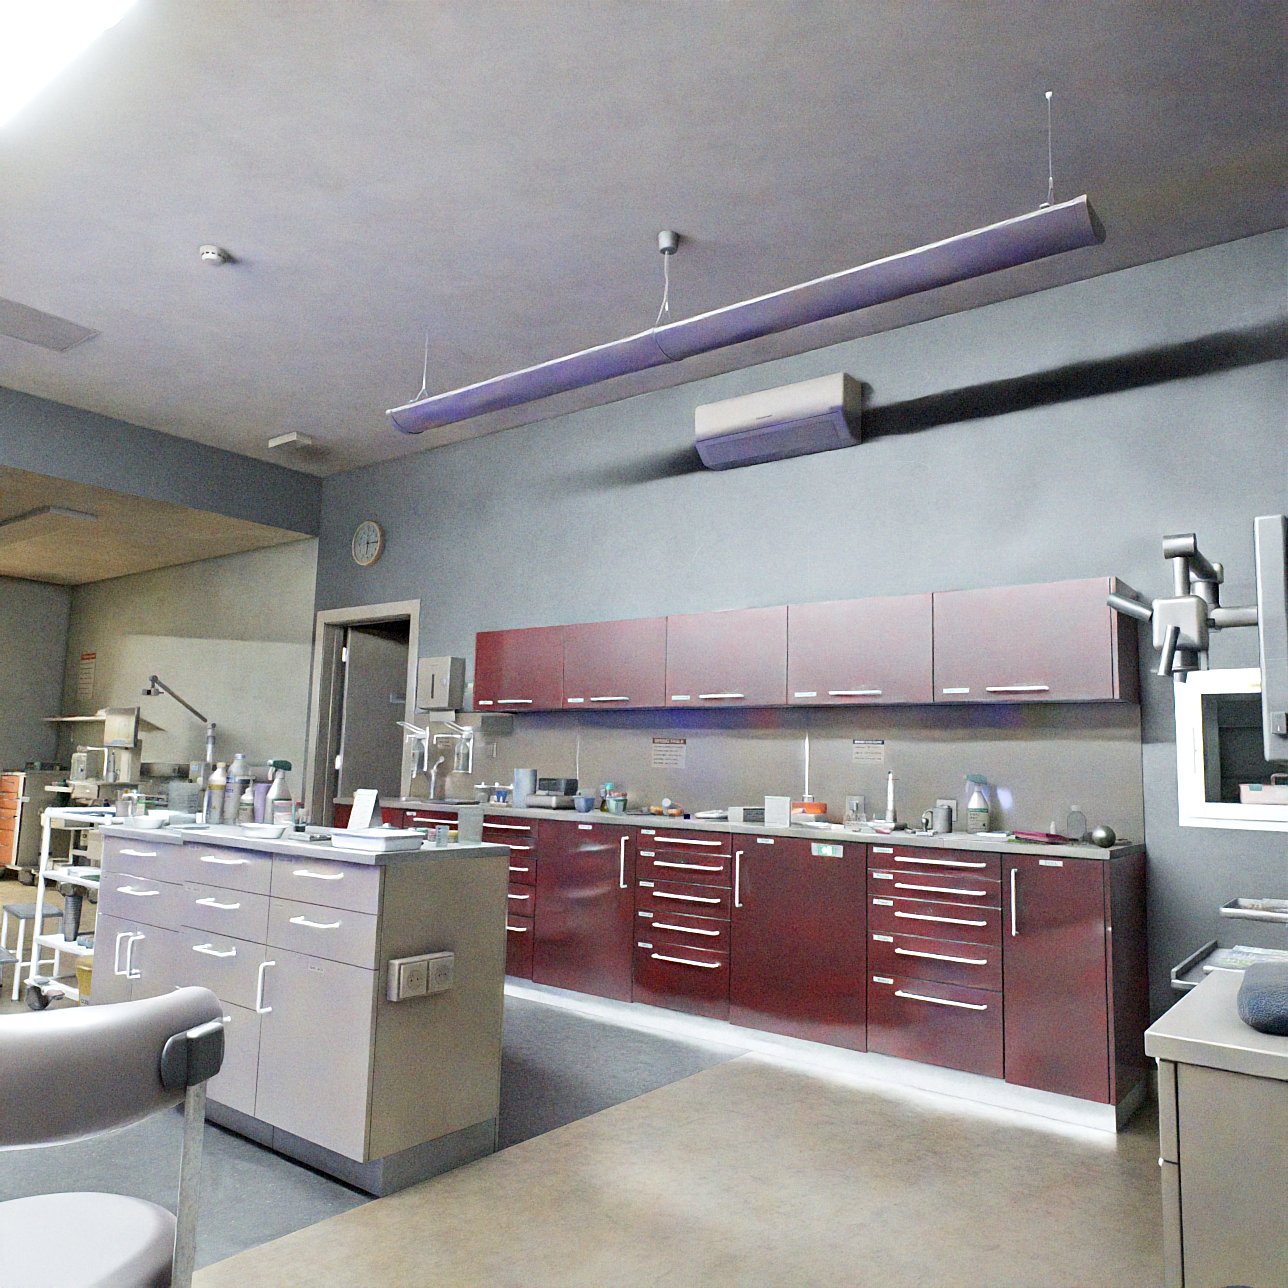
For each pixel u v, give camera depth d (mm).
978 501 4188
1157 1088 3550
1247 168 3264
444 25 2730
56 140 3292
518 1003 4712
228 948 3019
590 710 5337
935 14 2641
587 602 5472
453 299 4345
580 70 2892
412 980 2630
